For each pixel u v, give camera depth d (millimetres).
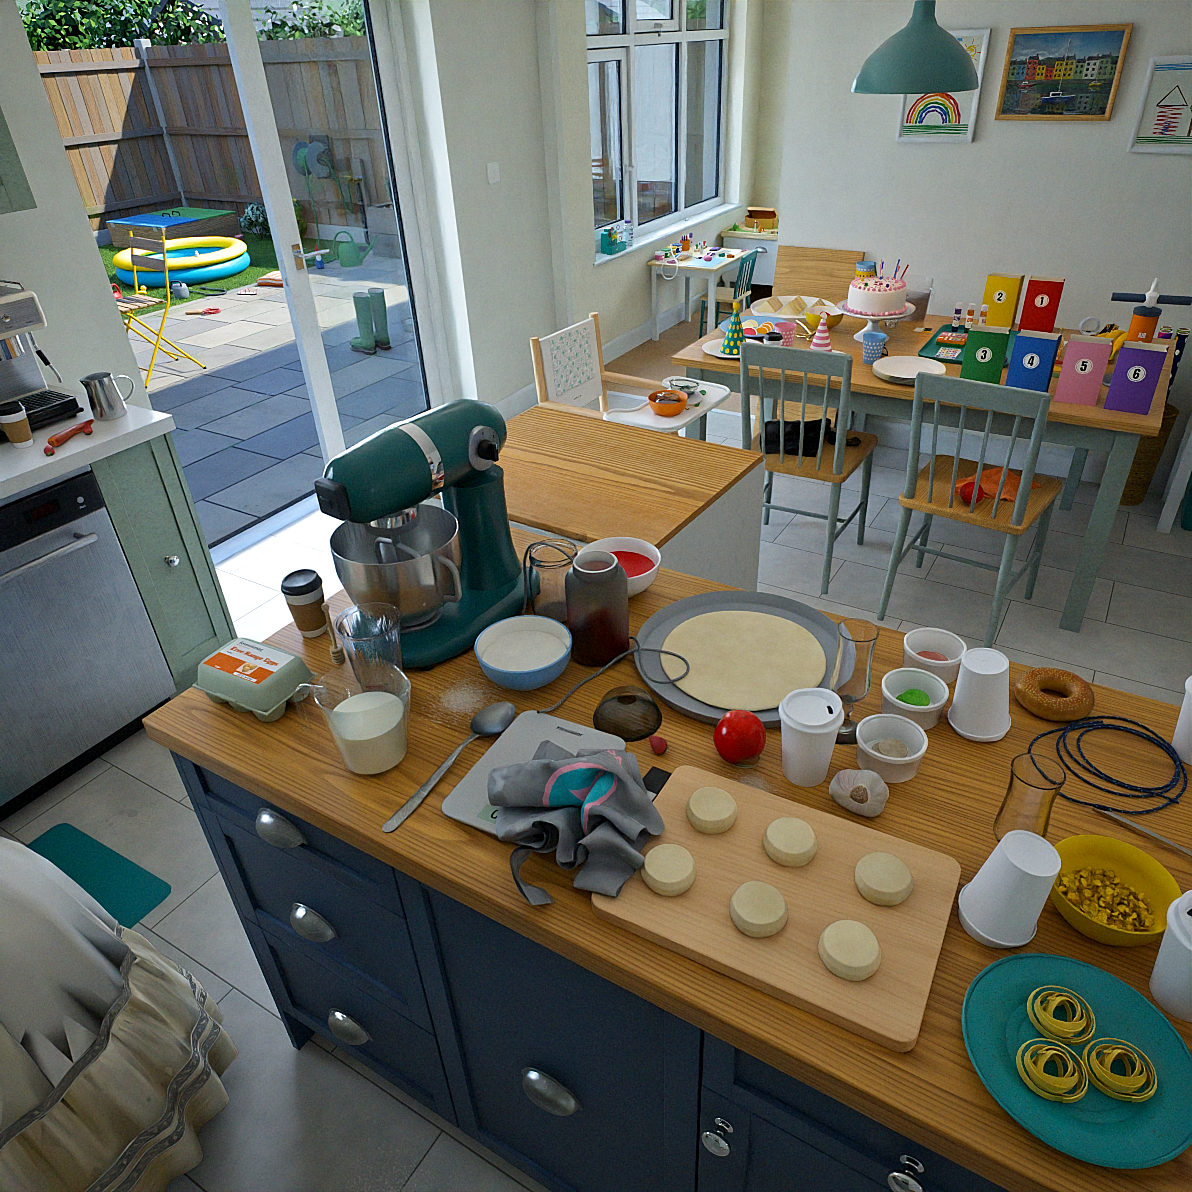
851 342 3213
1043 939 936
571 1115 1257
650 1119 1132
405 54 3726
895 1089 811
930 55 2500
